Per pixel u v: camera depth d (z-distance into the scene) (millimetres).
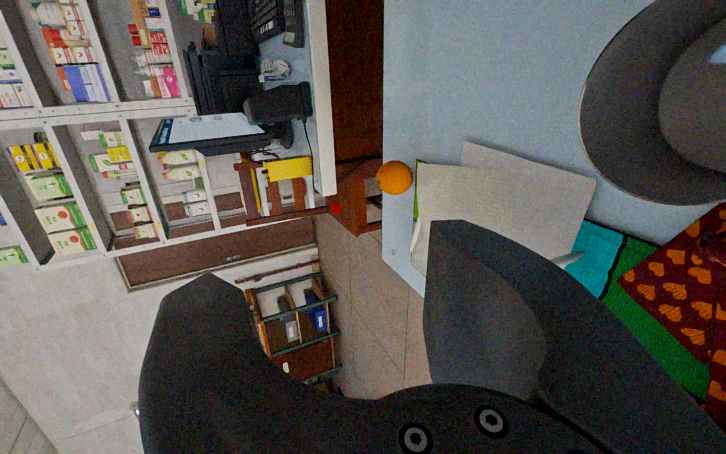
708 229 196
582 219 263
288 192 3790
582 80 248
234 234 3735
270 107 773
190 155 1852
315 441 51
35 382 3407
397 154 511
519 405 53
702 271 201
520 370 76
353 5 836
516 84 299
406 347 2387
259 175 2008
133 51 2652
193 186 3250
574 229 271
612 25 223
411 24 413
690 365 219
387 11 453
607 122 184
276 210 1817
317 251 4139
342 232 3127
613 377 56
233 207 3604
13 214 1667
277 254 3995
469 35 335
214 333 75
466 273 97
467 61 345
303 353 3925
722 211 188
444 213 421
